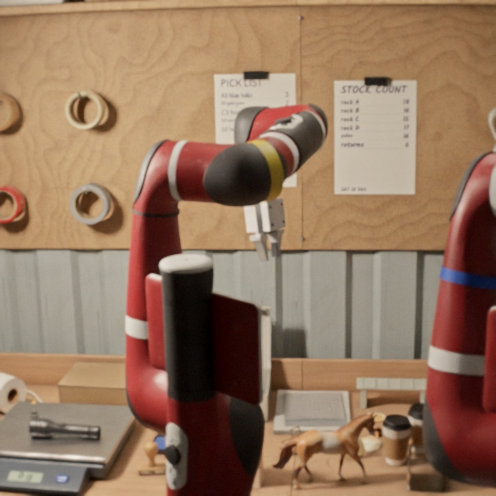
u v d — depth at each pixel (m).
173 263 1.358
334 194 2.390
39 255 2.523
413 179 2.359
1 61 2.390
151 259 1.542
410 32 2.273
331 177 2.380
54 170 2.448
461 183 1.377
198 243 2.457
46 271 2.533
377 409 2.326
